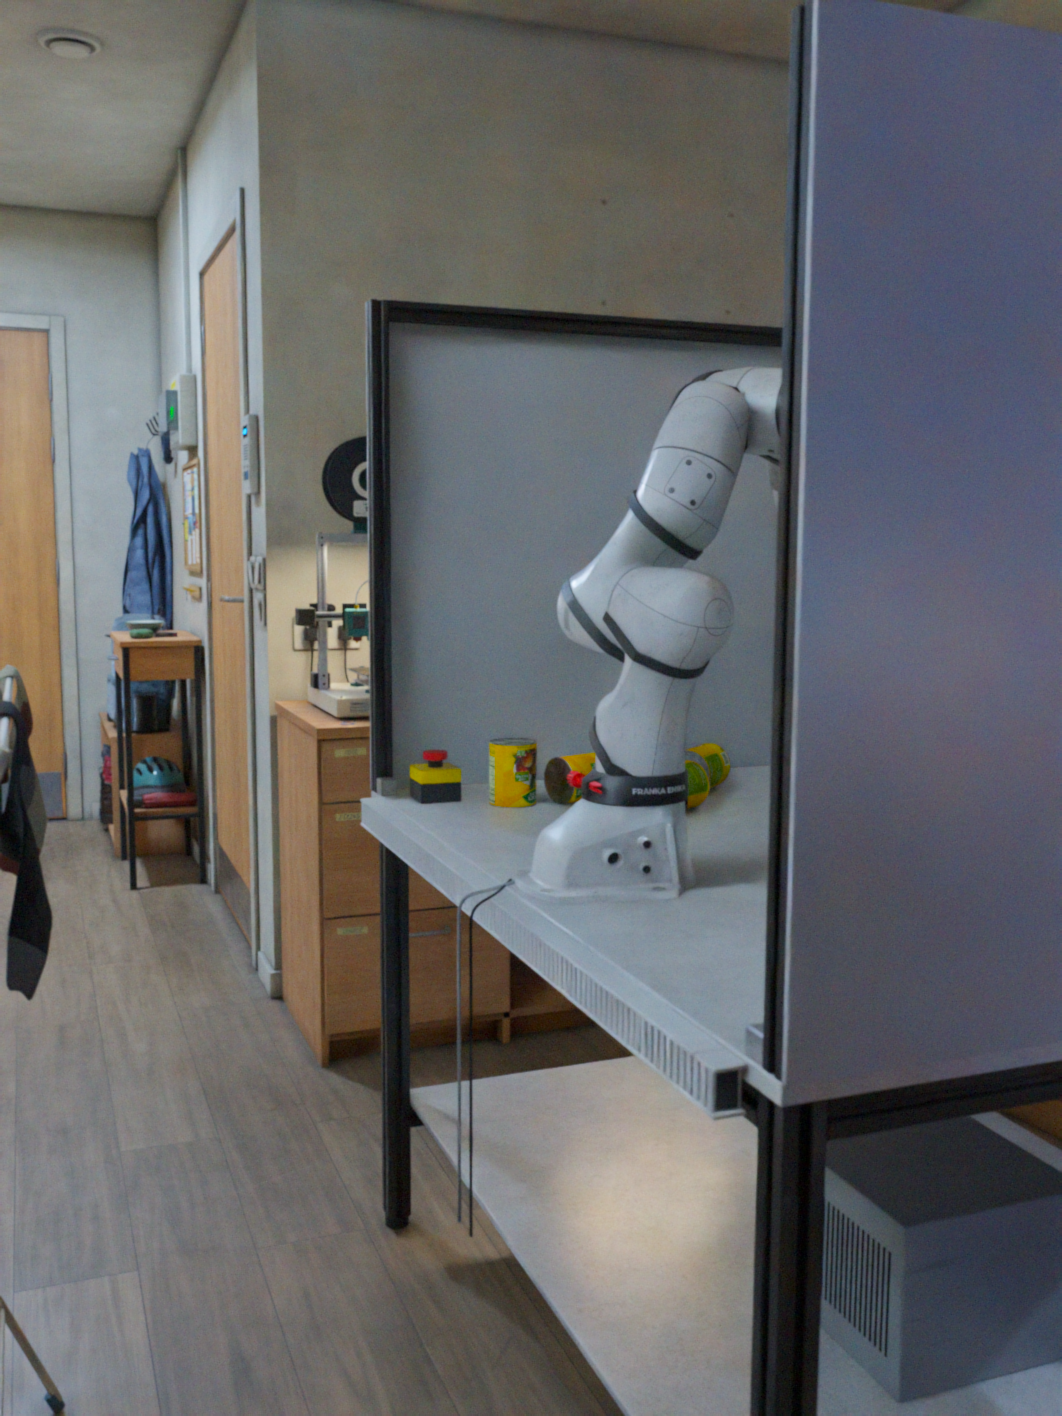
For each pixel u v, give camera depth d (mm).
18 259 5321
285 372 3296
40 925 1204
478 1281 2140
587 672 2361
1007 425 1030
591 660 2361
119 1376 1893
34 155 4594
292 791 3204
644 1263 1764
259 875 3635
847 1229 1556
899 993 1057
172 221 4962
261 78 3195
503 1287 2123
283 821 3336
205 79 3829
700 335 2329
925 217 982
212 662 4390
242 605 3756
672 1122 2193
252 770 3609
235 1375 1896
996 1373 1524
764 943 1397
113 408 5513
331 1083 2919
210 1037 3186
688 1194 1951
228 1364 1922
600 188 3529
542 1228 1853
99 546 5557
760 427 1660
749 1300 1679
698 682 2442
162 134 4350
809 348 961
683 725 1603
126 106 4071
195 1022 3284
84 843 5215
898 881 1044
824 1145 1069
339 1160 2556
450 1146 2103
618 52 3502
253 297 3358
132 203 5243
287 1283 2132
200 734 4543
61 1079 2934
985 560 1038
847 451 982
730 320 3708
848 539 991
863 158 958
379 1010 3016
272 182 3232
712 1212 1899
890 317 982
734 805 2130
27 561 5466
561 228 3504
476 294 3444
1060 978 1115
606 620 1583
